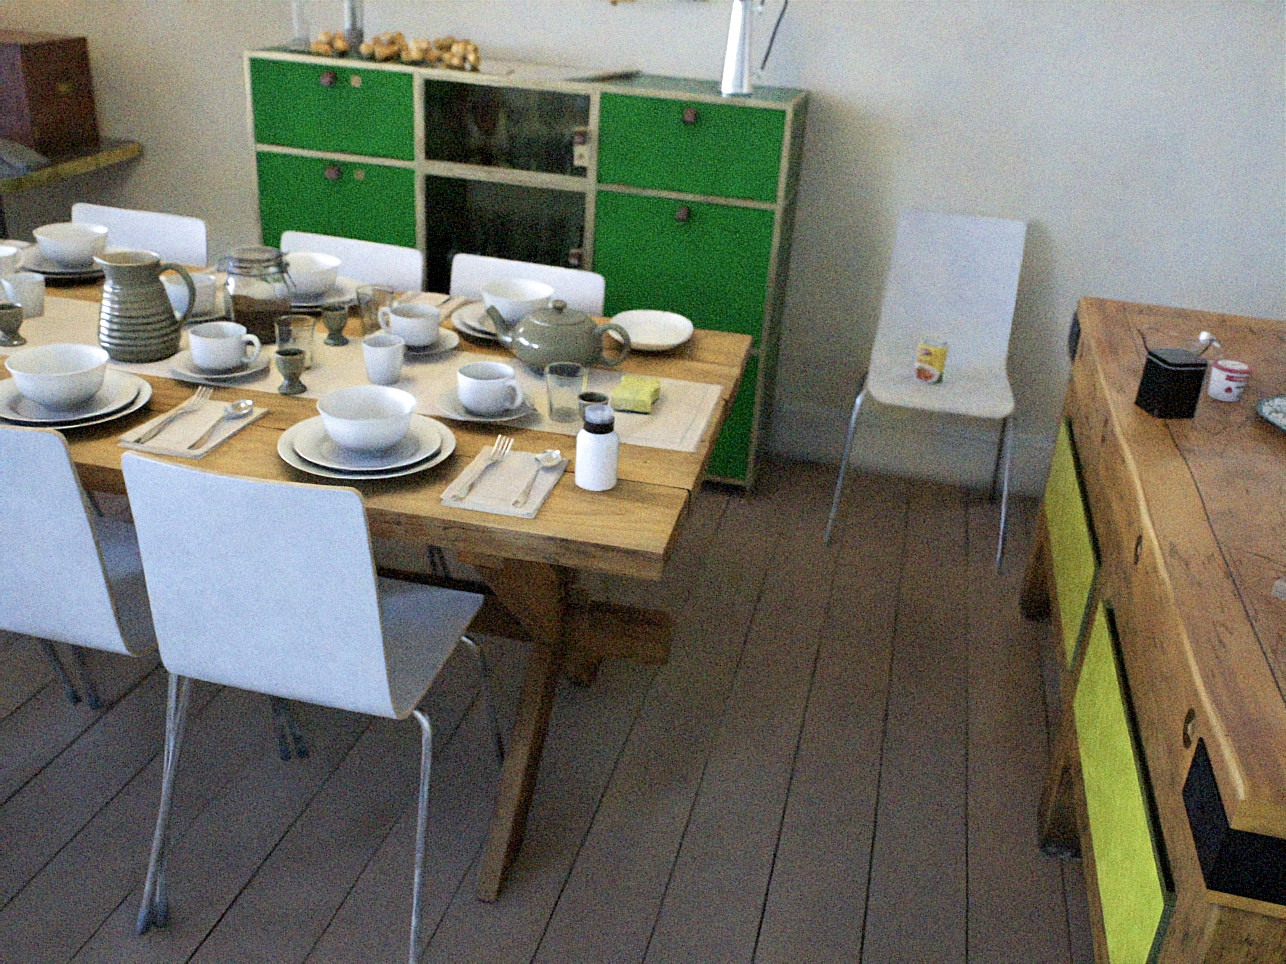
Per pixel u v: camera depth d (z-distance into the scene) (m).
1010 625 2.903
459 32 3.478
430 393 1.997
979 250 3.238
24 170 3.304
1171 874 1.381
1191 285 3.268
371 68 3.187
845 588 3.015
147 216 2.679
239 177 3.834
